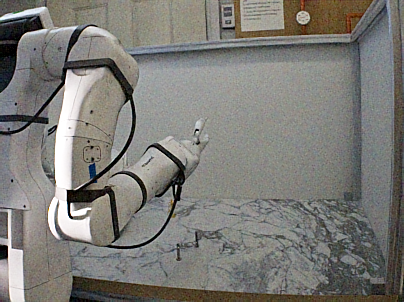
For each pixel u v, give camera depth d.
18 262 0.697
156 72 1.658
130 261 1.032
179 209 1.517
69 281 0.818
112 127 0.660
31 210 0.715
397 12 0.704
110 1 2.072
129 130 1.718
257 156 1.601
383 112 0.993
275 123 1.568
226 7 1.907
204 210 1.491
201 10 1.964
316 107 1.522
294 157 1.566
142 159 0.865
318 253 1.025
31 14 0.793
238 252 1.069
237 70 1.578
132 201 0.735
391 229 0.750
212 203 1.584
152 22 2.032
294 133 1.555
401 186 0.740
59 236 0.648
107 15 2.090
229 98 1.599
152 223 1.355
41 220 0.742
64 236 0.645
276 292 0.829
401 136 0.732
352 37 1.367
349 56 1.468
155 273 0.954
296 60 1.518
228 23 1.915
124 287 0.909
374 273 0.873
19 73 0.723
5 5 2.240
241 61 1.569
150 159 0.862
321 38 1.463
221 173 1.644
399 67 0.717
